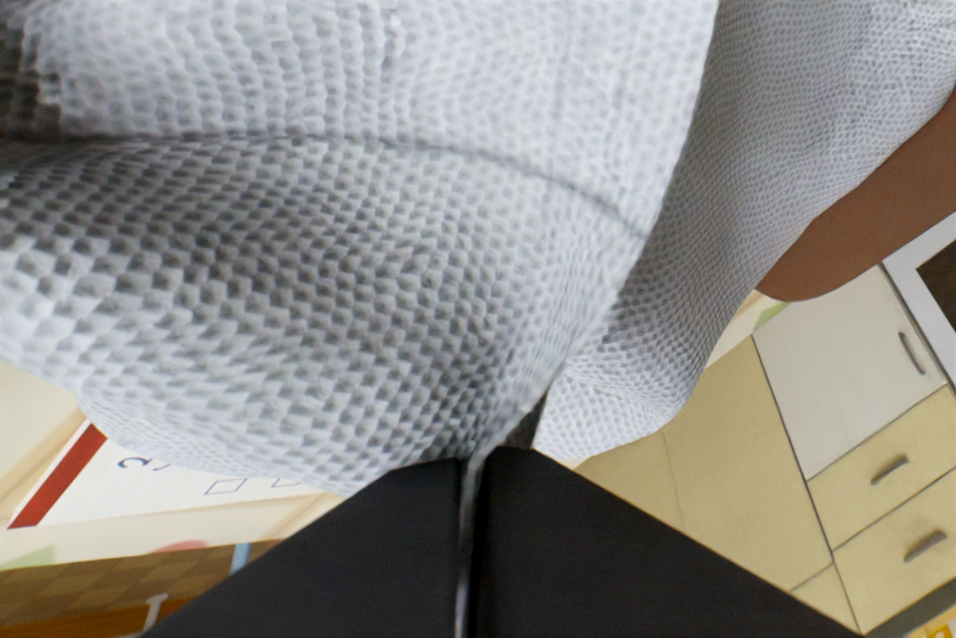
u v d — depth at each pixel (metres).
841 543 1.351
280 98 0.070
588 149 0.073
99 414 0.104
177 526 0.197
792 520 1.428
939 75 0.150
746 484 1.528
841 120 0.150
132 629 1.606
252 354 0.056
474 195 0.076
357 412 0.061
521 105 0.075
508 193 0.077
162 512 0.189
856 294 1.621
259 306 0.057
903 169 0.177
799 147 0.144
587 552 0.053
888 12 0.145
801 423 1.530
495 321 0.074
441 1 0.070
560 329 0.070
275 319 0.058
